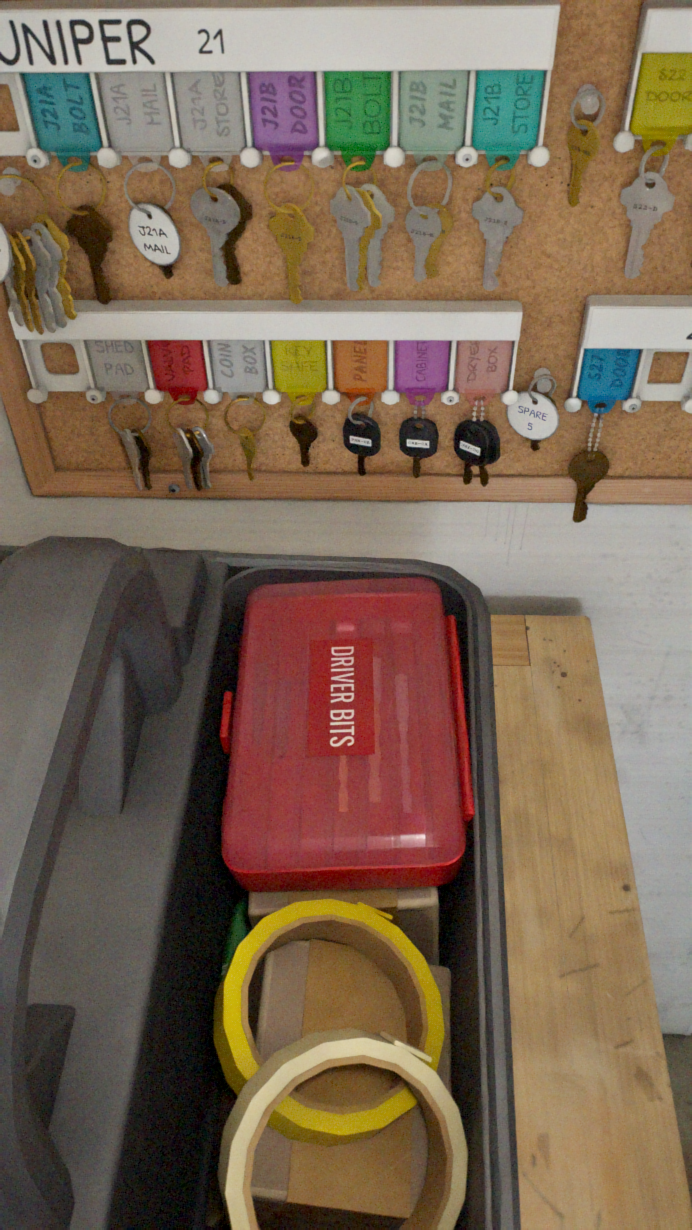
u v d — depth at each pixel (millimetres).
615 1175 467
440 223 490
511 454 609
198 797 476
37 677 330
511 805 597
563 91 456
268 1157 382
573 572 694
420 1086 376
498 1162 350
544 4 421
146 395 572
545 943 541
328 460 616
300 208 493
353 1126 380
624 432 595
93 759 440
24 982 287
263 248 516
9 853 290
